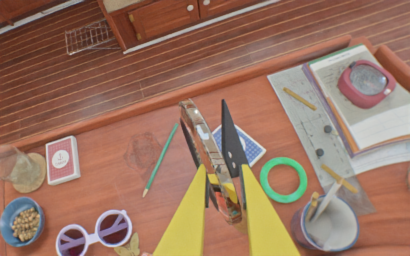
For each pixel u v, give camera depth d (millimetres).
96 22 1701
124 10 1407
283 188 477
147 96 1504
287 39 1445
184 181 526
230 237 464
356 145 448
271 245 112
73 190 574
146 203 525
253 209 134
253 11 1582
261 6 1585
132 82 1572
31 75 1798
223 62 1480
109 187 558
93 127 623
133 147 583
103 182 566
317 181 466
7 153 642
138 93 1528
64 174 575
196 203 144
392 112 449
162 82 1521
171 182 531
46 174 605
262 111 549
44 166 612
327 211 424
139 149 578
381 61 518
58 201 572
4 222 545
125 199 539
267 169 490
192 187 156
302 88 547
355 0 1444
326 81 507
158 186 534
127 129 607
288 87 555
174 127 573
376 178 440
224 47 1522
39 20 2033
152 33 1596
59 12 2016
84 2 1995
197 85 578
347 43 549
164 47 1627
